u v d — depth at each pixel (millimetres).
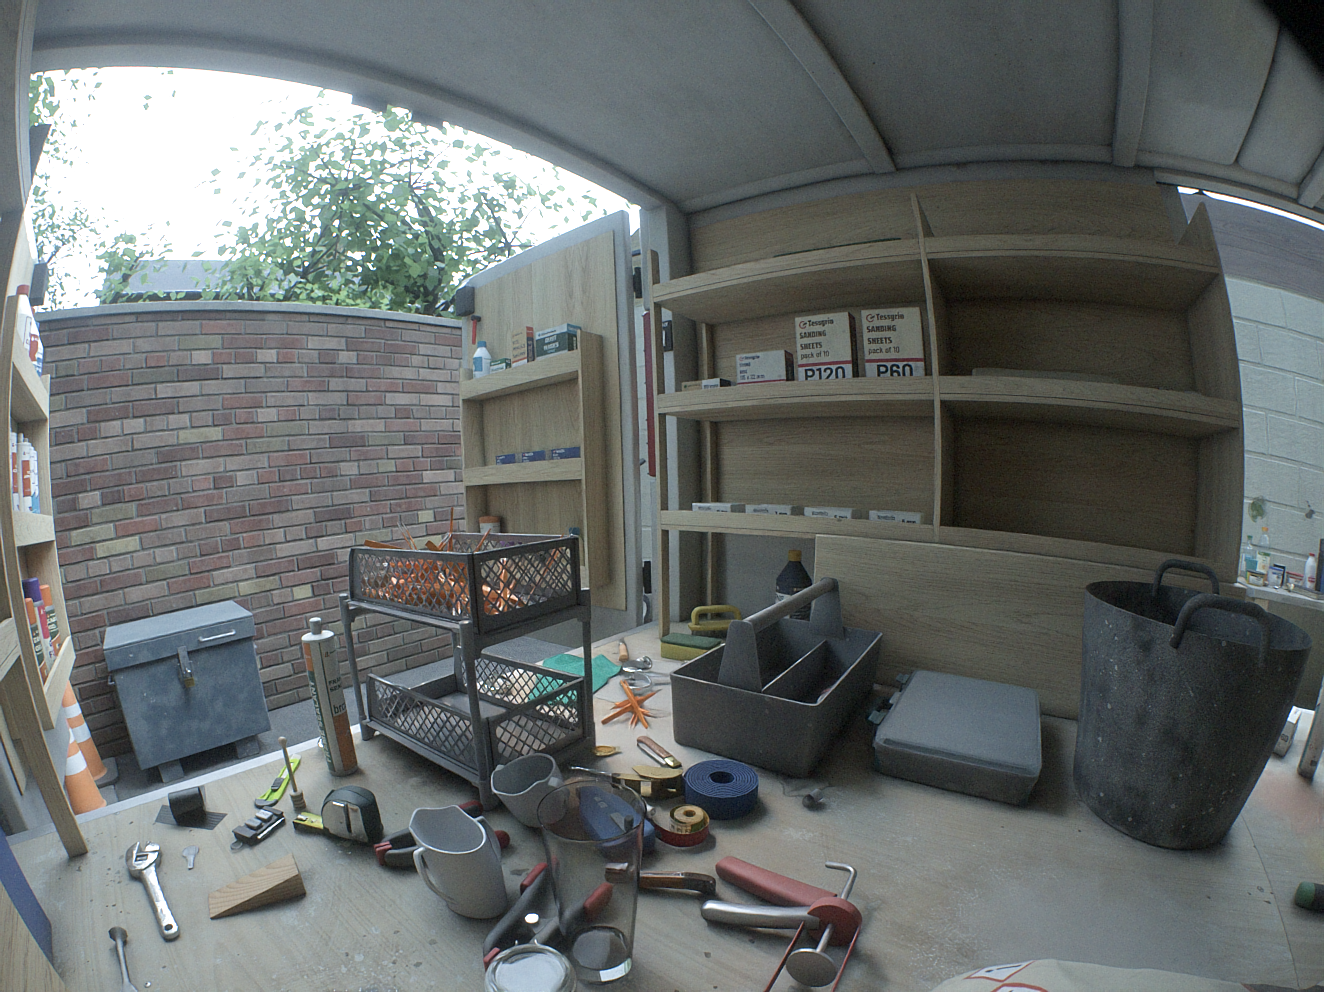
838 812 638
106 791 1515
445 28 557
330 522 2597
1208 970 208
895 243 824
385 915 486
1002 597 843
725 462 1513
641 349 3524
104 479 1690
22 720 418
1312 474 925
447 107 781
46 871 417
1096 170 617
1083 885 401
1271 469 1133
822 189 1115
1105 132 496
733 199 1264
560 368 1526
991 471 1036
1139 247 493
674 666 1223
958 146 796
